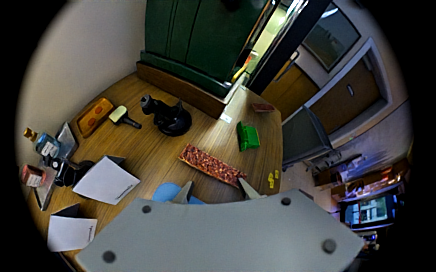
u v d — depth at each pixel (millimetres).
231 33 101
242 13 72
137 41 163
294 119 908
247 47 146
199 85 192
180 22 102
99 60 104
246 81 1034
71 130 86
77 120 98
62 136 69
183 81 185
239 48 116
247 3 57
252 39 202
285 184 1292
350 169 1040
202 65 162
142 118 175
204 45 130
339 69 443
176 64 168
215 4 69
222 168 171
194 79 182
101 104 146
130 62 195
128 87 198
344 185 1367
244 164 201
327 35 296
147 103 120
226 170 171
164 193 103
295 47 189
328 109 924
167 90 221
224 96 188
